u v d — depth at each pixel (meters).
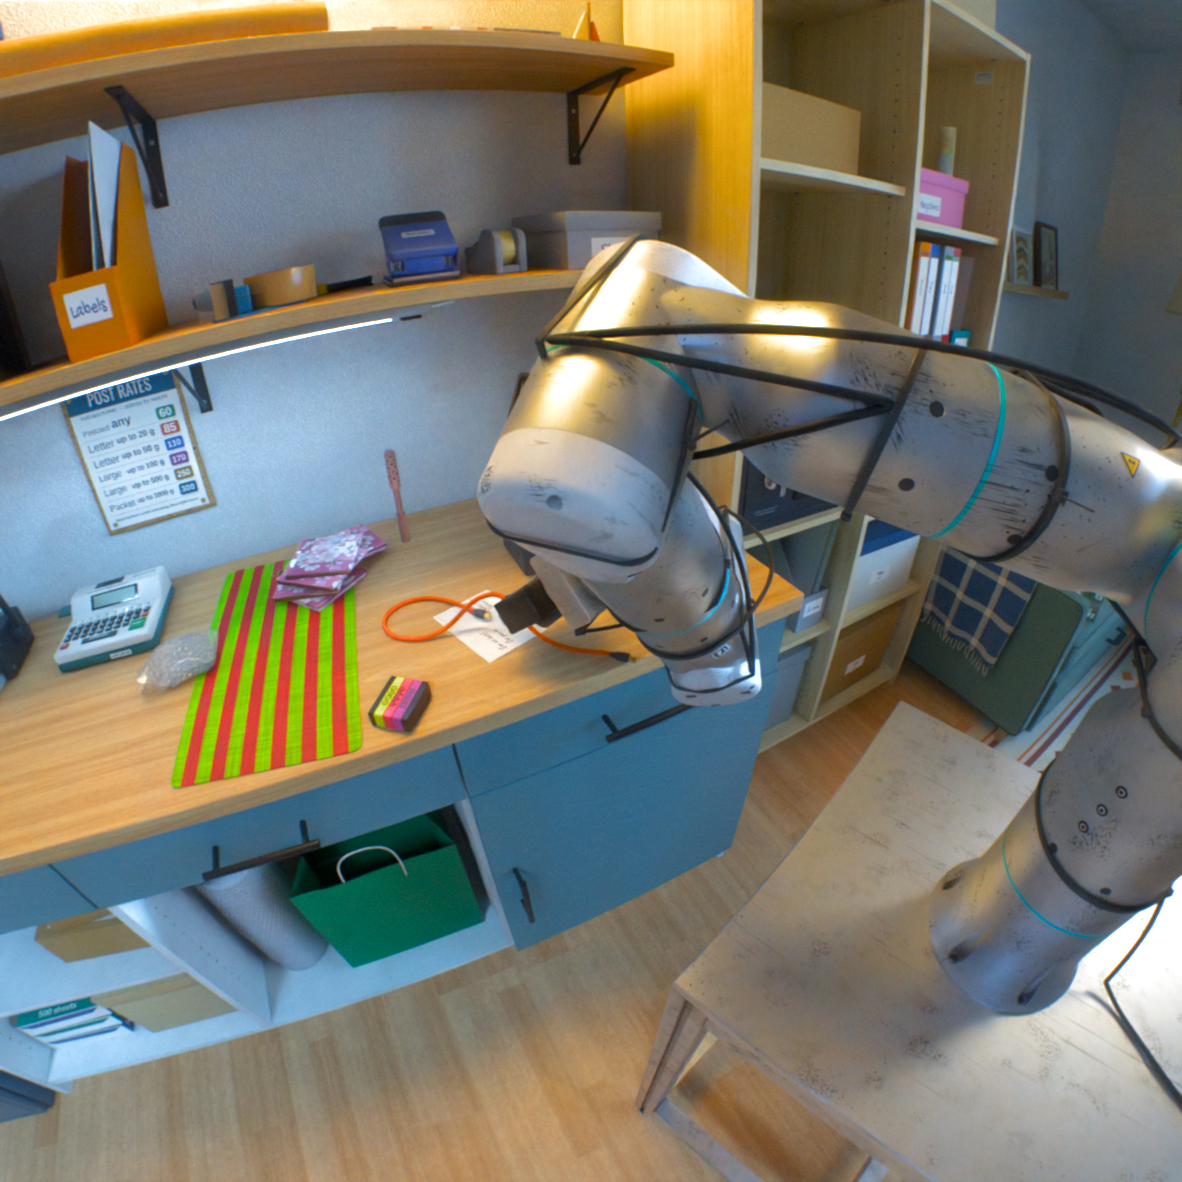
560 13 0.814
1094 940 0.288
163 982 0.790
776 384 0.262
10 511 0.786
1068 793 0.294
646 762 0.947
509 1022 1.036
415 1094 0.890
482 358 1.112
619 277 0.288
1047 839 0.306
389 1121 0.837
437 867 0.987
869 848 0.499
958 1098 0.292
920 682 1.872
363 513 1.152
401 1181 0.739
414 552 1.045
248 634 0.839
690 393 0.284
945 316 1.157
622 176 1.039
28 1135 0.661
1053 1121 0.259
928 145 1.162
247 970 0.941
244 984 0.896
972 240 1.095
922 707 1.770
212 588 0.960
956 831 0.499
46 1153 0.644
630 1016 1.044
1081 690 1.735
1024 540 0.247
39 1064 0.718
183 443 0.905
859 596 1.561
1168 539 0.234
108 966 0.727
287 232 0.831
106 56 0.440
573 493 0.249
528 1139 0.823
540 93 0.887
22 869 0.480
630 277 0.287
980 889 0.375
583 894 1.101
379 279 0.946
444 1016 1.042
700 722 0.962
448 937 1.132
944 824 0.509
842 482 0.269
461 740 0.706
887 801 0.543
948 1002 0.358
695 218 0.898
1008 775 0.547
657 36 0.795
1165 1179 0.204
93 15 0.509
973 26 0.760
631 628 0.460
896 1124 0.287
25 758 0.592
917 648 1.825
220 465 0.965
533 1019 1.043
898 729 0.627
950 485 0.246
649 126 0.911
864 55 0.851
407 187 0.883
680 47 0.762
